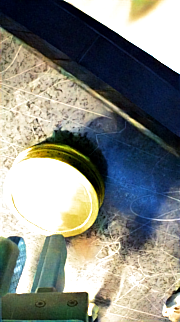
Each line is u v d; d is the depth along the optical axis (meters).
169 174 0.309
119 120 0.294
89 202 0.312
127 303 0.398
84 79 0.292
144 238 0.347
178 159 0.301
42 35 0.799
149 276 0.371
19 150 0.326
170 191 0.317
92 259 0.373
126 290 0.387
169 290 0.376
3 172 0.342
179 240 0.340
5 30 0.277
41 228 0.337
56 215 0.326
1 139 0.324
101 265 0.375
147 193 0.322
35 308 0.173
